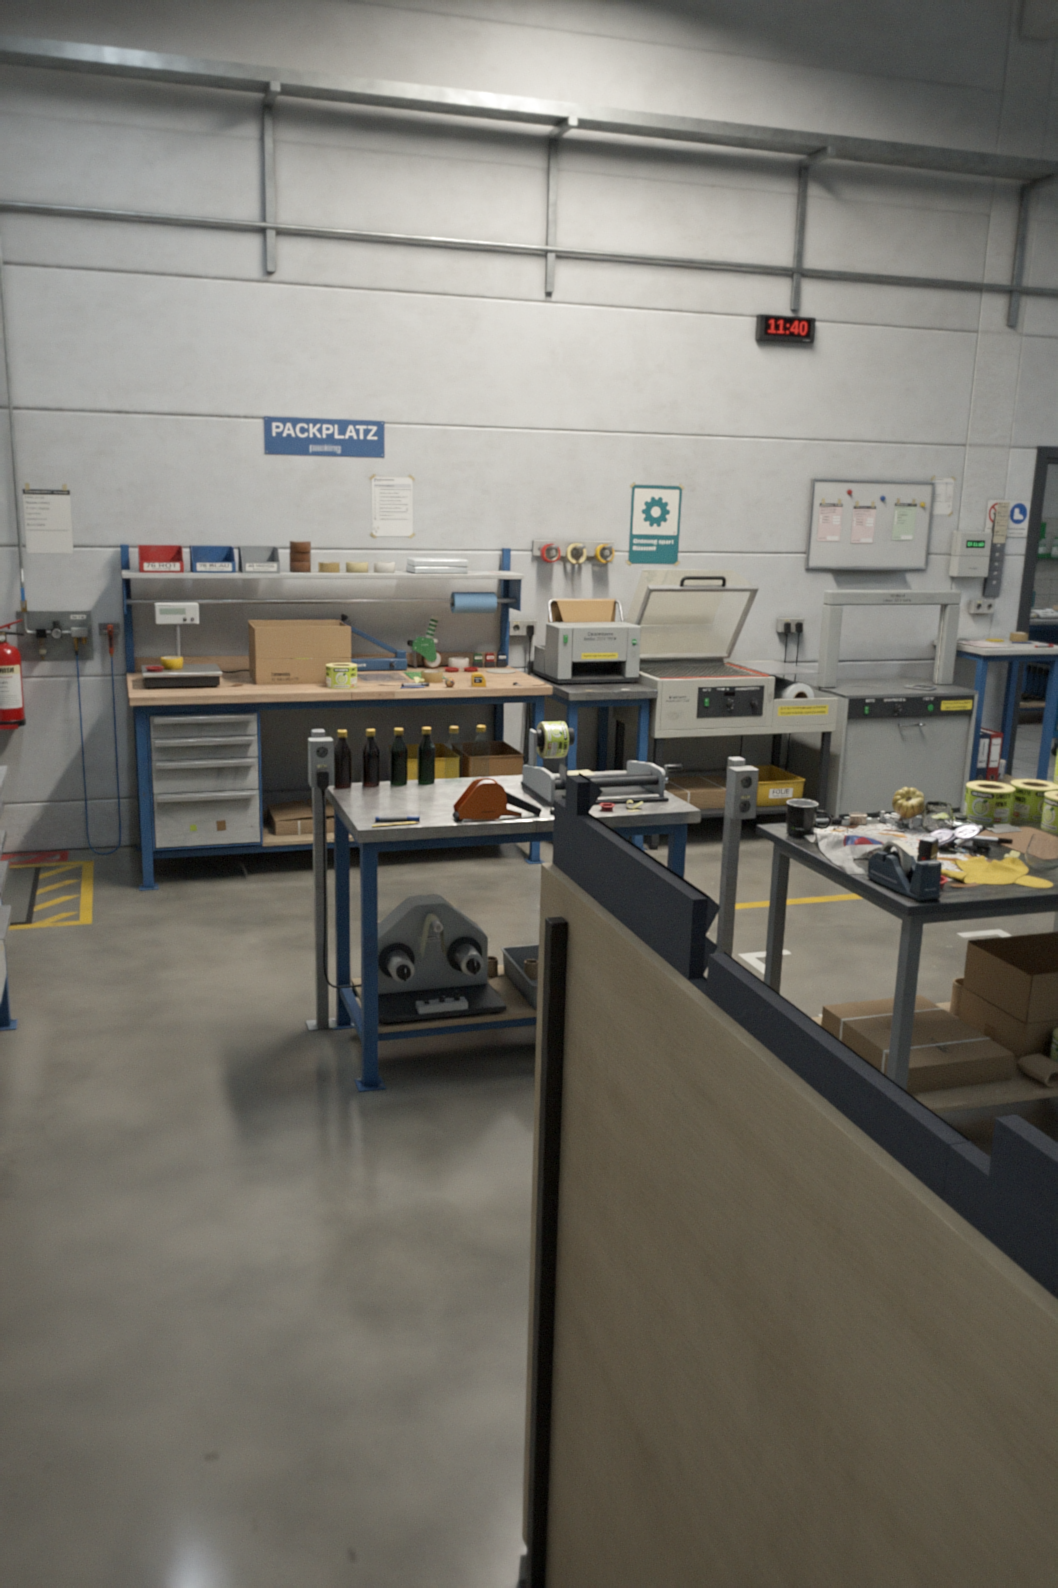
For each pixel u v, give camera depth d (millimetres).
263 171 5991
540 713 6248
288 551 6433
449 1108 3874
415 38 6055
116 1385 2658
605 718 7088
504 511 6719
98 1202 3326
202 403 6148
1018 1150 963
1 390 5875
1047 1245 938
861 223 6943
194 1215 3278
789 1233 1273
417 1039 4349
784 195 6779
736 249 6767
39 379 5911
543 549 6725
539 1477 2085
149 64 5504
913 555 7502
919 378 7265
